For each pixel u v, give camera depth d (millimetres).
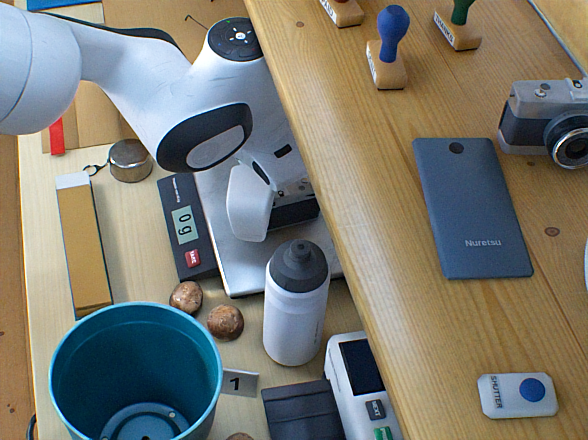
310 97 766
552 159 714
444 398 571
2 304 2165
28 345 2089
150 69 906
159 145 884
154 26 1419
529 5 889
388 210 681
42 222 1212
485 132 749
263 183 1029
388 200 688
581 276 647
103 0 1464
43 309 1113
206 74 874
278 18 844
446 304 623
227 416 1027
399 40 759
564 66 822
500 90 790
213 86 875
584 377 587
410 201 689
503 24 862
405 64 806
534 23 867
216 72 871
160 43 934
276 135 978
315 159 715
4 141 2559
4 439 1915
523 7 886
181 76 904
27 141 1319
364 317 622
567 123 688
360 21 836
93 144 1319
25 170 1278
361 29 839
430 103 771
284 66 794
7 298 2178
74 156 1303
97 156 1305
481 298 628
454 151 717
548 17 307
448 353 595
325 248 1158
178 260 1159
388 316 614
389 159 720
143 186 1269
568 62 827
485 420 561
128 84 911
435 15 845
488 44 837
